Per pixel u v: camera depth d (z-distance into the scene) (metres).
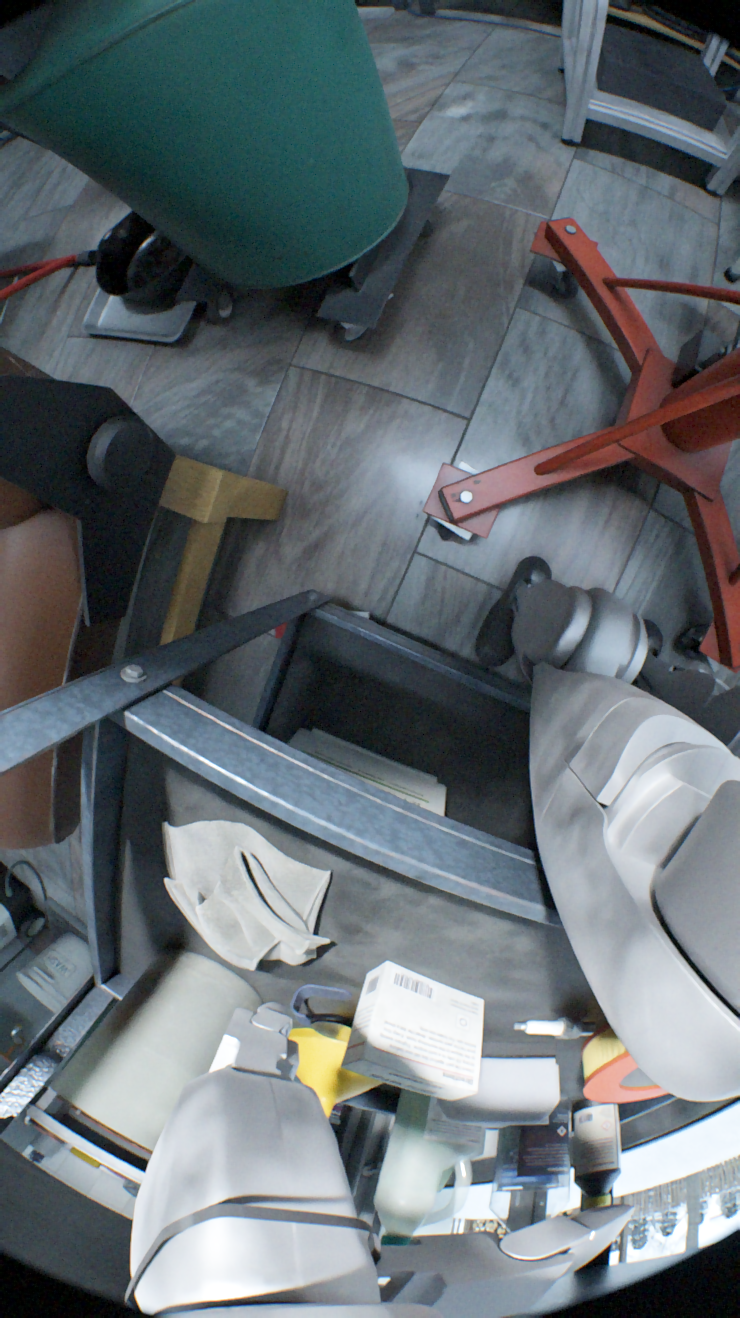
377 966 0.270
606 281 0.390
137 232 0.615
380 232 0.422
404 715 0.601
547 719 0.264
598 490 0.610
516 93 0.359
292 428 0.708
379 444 0.681
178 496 0.499
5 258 0.754
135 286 0.692
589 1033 0.224
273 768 0.228
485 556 0.684
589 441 0.403
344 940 0.269
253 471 0.744
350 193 0.324
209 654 0.315
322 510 0.732
